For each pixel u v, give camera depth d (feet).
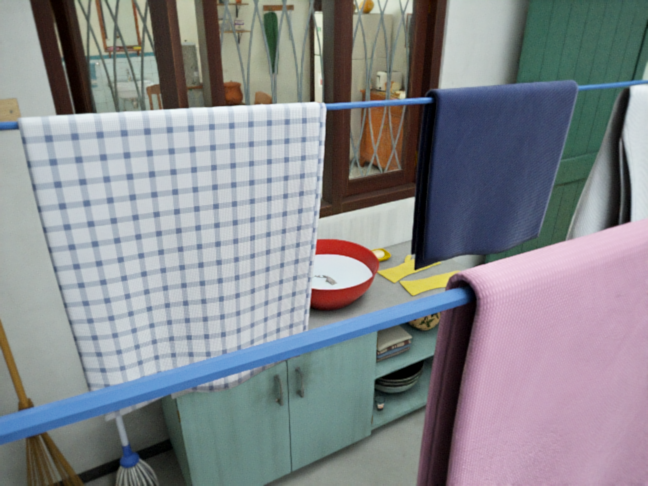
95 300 1.100
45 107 4.732
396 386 7.421
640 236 0.537
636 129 1.885
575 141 8.250
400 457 7.131
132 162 1.035
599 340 0.571
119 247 1.088
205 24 5.189
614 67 7.992
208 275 1.222
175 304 1.217
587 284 0.502
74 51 4.713
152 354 1.237
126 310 1.147
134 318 1.167
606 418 0.677
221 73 5.479
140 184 1.061
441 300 0.422
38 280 5.353
